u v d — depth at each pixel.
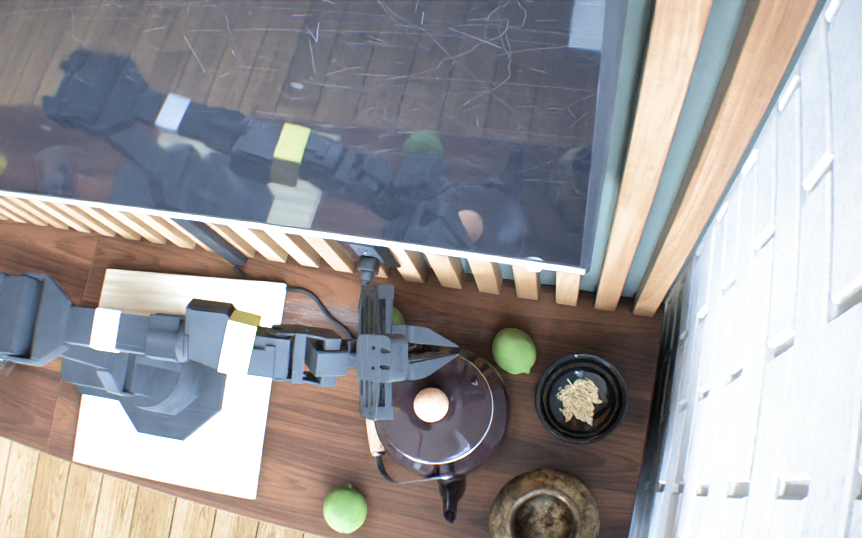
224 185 0.611
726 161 0.557
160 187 0.649
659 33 0.416
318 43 0.361
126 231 1.190
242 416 1.109
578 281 0.971
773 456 0.494
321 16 0.335
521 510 1.019
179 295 1.180
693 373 0.915
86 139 0.554
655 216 0.773
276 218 0.679
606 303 1.053
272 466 1.096
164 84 0.434
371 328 0.807
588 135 0.406
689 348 0.986
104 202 0.738
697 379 0.878
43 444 1.156
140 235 1.235
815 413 0.422
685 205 0.659
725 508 0.600
